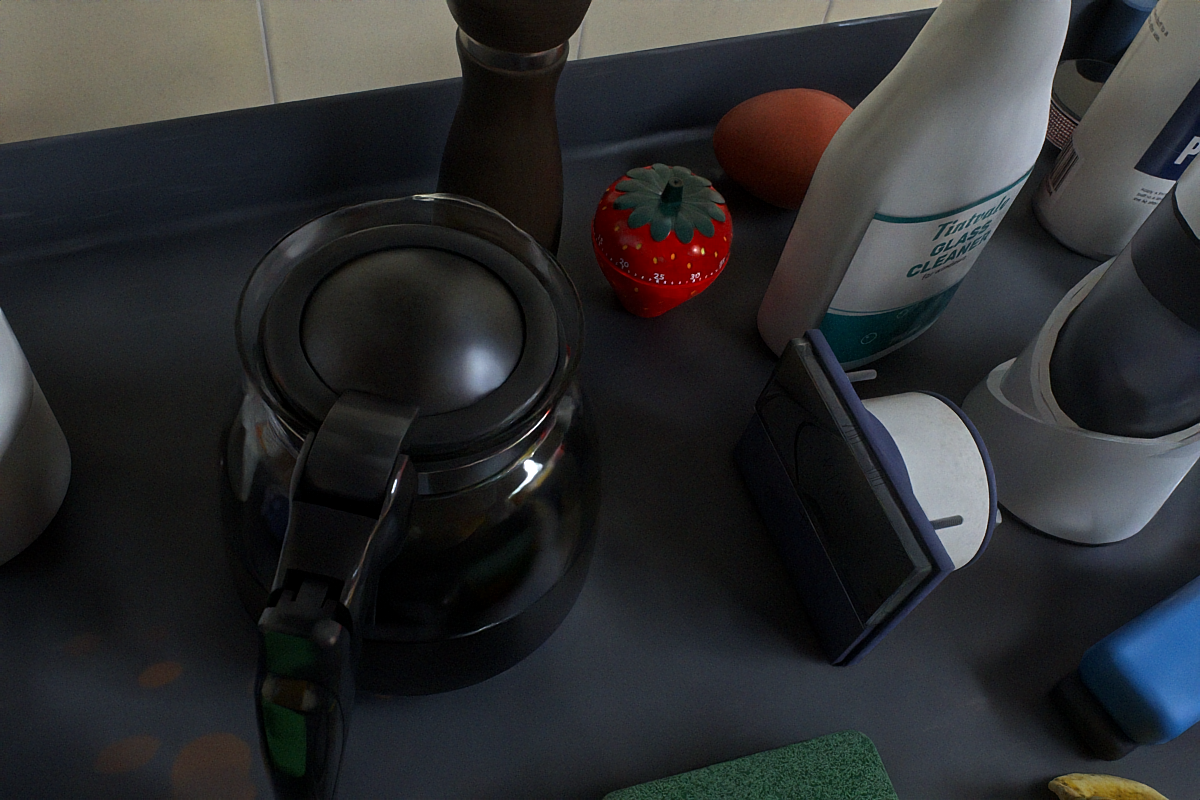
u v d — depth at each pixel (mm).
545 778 327
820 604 365
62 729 316
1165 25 446
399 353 258
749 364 448
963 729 358
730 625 370
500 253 295
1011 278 508
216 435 387
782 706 354
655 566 380
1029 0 325
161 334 412
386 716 332
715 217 409
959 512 341
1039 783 350
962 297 494
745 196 517
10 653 327
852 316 412
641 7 710
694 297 468
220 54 605
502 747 331
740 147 482
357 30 630
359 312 263
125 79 592
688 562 383
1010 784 348
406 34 647
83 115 599
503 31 335
